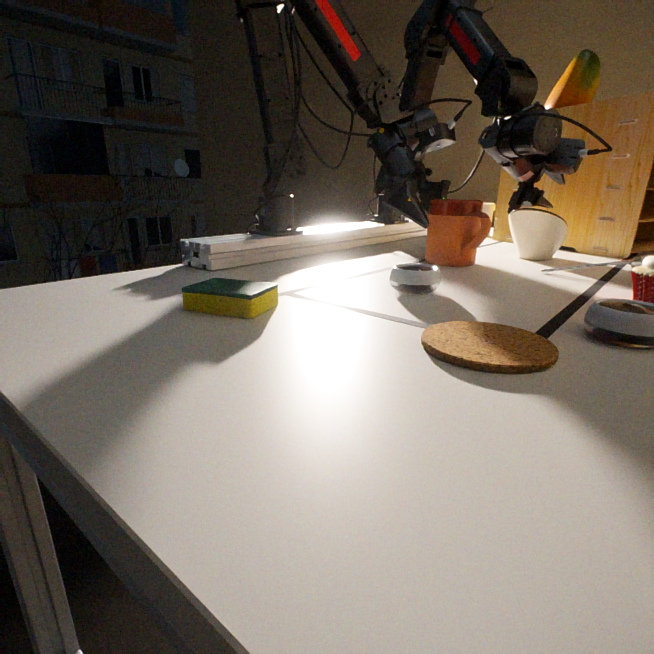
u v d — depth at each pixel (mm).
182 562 138
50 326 368
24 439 232
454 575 134
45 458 209
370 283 546
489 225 626
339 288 517
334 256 761
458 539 148
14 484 513
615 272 634
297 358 303
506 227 986
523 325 382
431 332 341
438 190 739
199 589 128
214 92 2623
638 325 319
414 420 223
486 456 194
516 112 644
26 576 537
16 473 509
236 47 2411
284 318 396
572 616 121
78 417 223
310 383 265
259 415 227
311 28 668
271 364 293
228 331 359
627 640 115
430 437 208
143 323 378
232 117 2570
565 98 825
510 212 746
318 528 152
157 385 260
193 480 176
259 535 149
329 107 2094
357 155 2053
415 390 257
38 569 557
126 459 189
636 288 438
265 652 111
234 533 149
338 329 367
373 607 123
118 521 156
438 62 827
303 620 119
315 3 633
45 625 570
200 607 124
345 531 151
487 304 451
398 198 707
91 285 521
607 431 215
